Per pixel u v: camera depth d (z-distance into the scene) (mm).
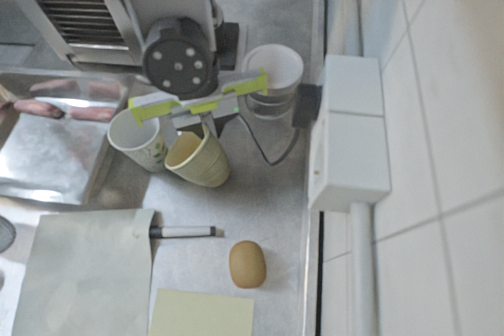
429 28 167
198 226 429
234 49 574
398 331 161
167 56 224
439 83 151
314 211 384
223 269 411
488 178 109
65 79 512
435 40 159
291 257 416
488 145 111
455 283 120
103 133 523
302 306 344
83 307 393
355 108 222
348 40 299
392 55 219
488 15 117
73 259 423
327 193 212
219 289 399
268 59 453
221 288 400
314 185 240
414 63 181
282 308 386
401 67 200
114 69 596
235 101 361
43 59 619
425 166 155
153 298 396
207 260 418
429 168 151
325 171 200
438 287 131
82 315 388
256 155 493
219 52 572
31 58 622
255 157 491
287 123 521
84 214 454
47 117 544
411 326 149
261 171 479
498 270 99
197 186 471
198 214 449
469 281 112
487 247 105
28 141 521
